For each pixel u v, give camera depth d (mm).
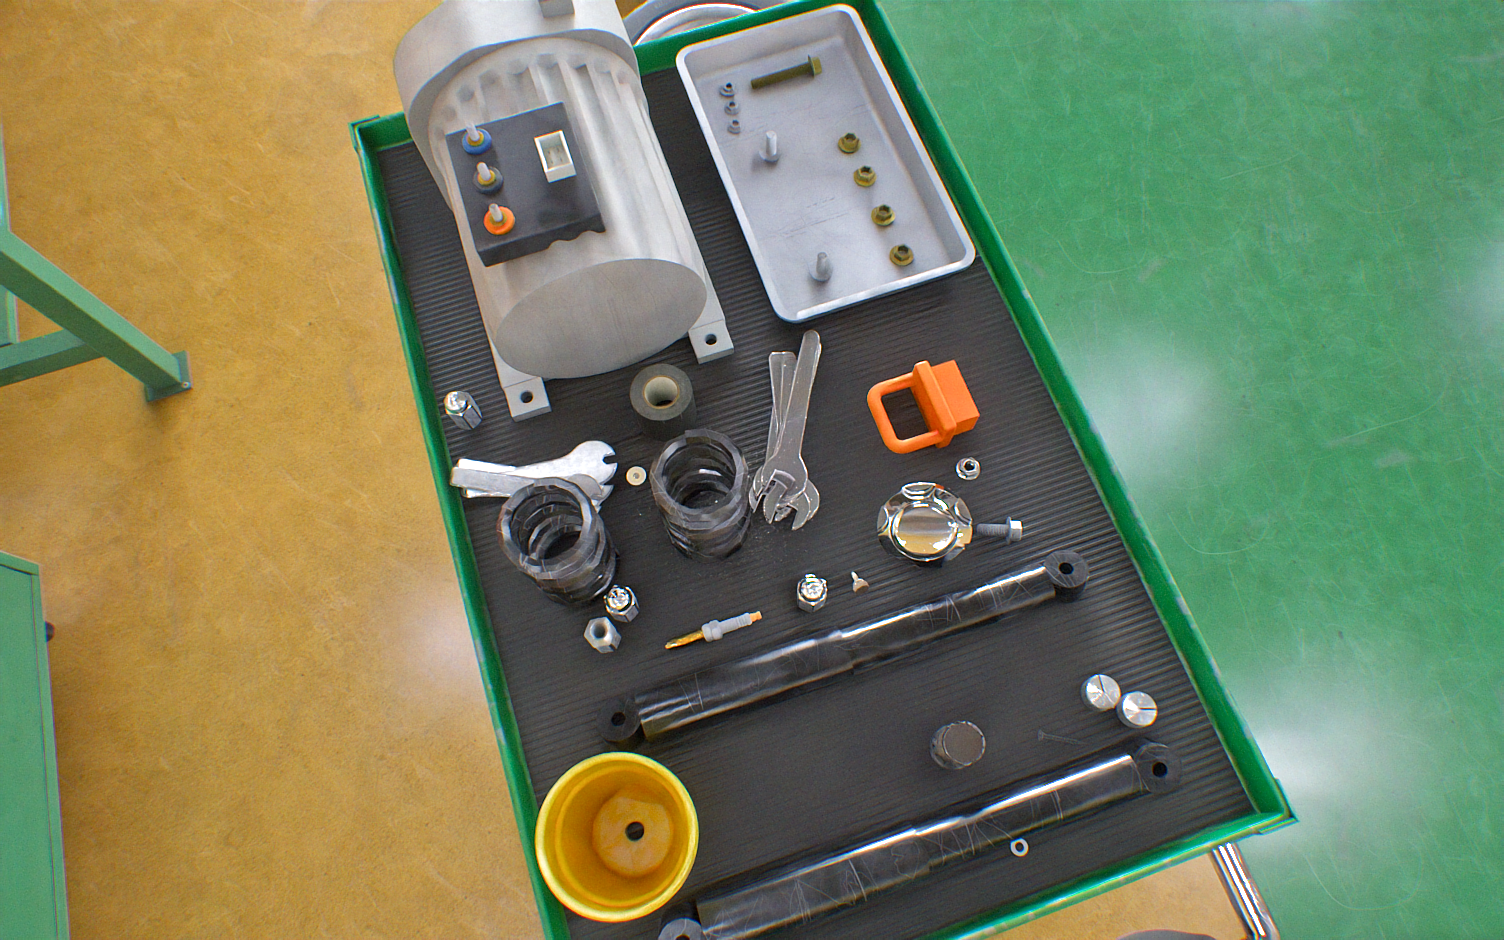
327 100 1995
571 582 709
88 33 2073
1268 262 1813
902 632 736
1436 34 1992
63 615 1625
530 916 1448
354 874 1474
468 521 809
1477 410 1700
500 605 784
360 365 1779
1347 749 1506
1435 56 1973
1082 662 758
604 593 777
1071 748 736
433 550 1652
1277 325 1766
